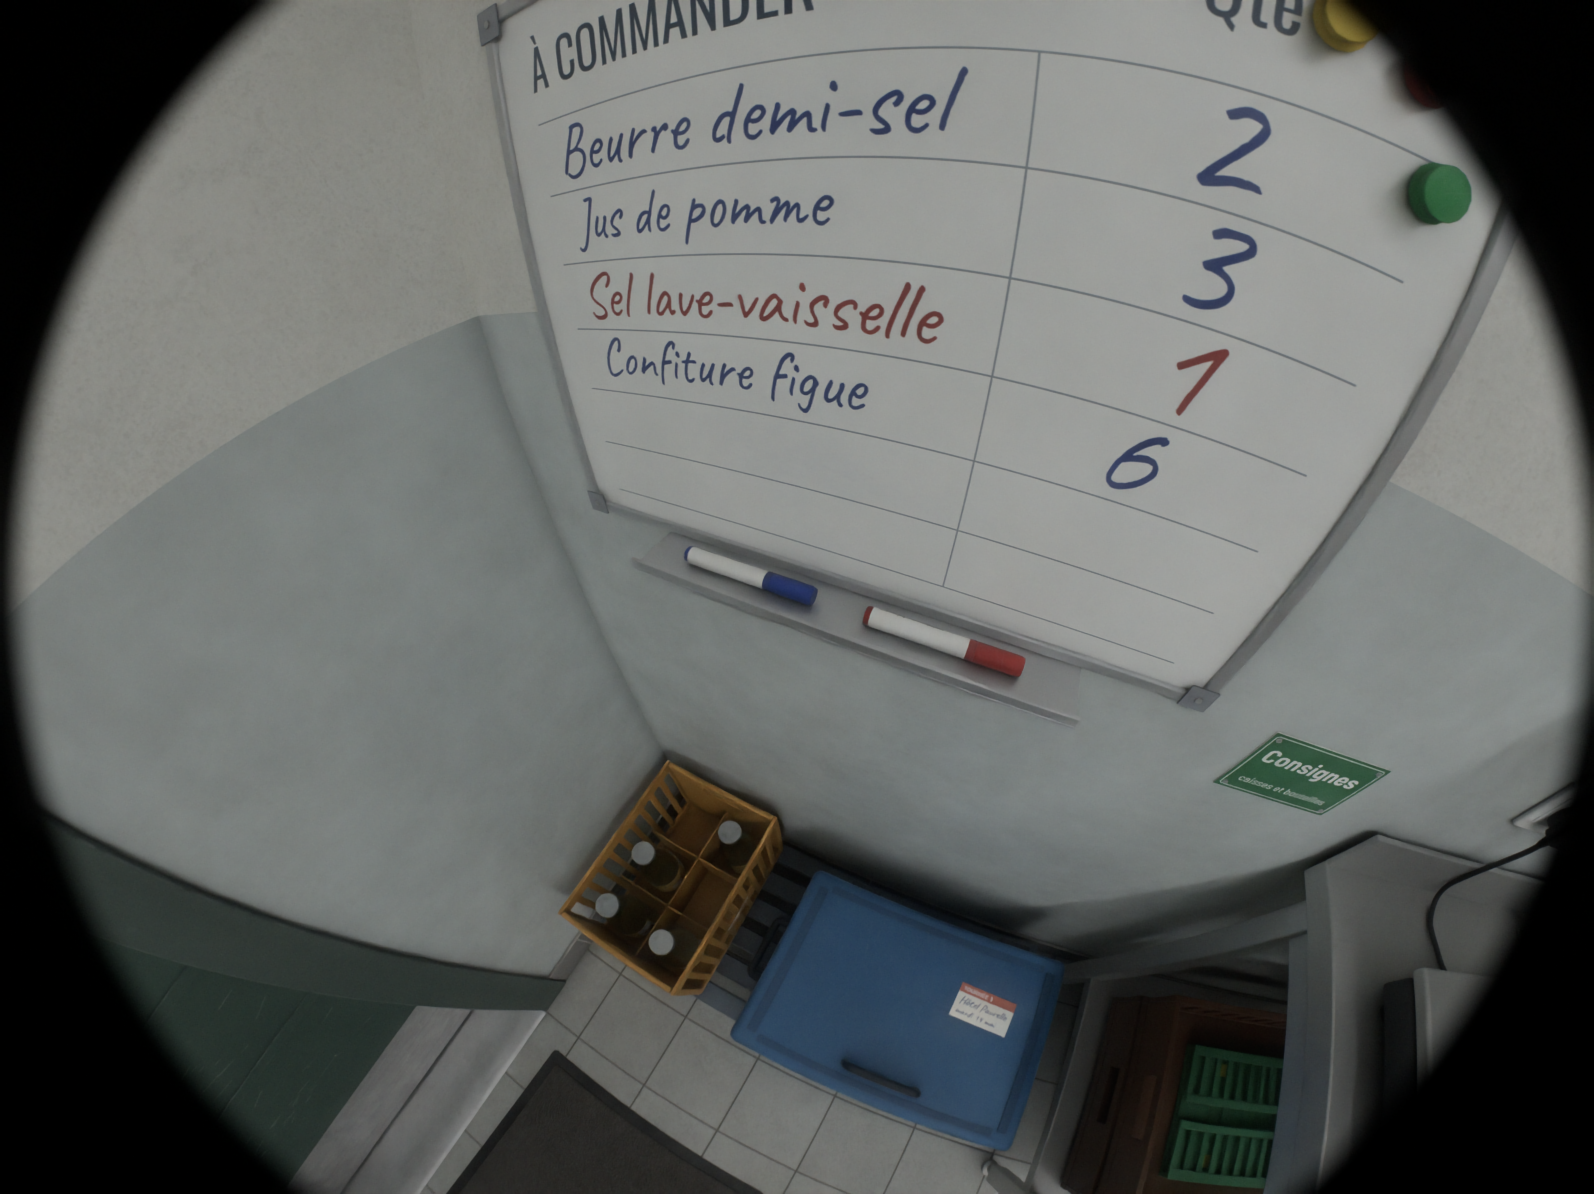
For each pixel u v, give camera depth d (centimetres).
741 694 67.9
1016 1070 51.9
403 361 36.1
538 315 38.0
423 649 47.8
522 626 61.9
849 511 35.9
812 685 57.2
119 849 16.4
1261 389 17.5
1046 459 26.2
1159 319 18.4
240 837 28.1
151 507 18.9
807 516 38.2
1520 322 7.7
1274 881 41.4
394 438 38.1
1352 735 25.7
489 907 65.7
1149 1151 35.9
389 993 45.1
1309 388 16.0
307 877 35.3
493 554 54.2
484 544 52.5
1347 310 12.9
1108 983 72.5
